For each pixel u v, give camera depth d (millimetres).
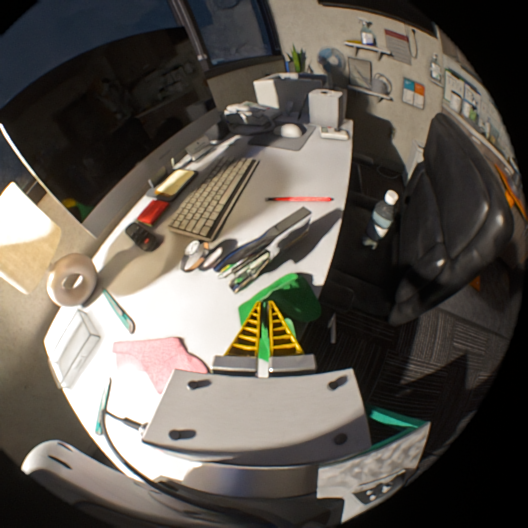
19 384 231
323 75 661
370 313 410
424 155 275
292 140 533
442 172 183
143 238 418
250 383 81
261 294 283
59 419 355
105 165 326
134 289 365
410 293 282
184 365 246
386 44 399
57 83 158
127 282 381
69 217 408
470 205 96
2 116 93
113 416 68
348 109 1145
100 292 387
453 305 502
